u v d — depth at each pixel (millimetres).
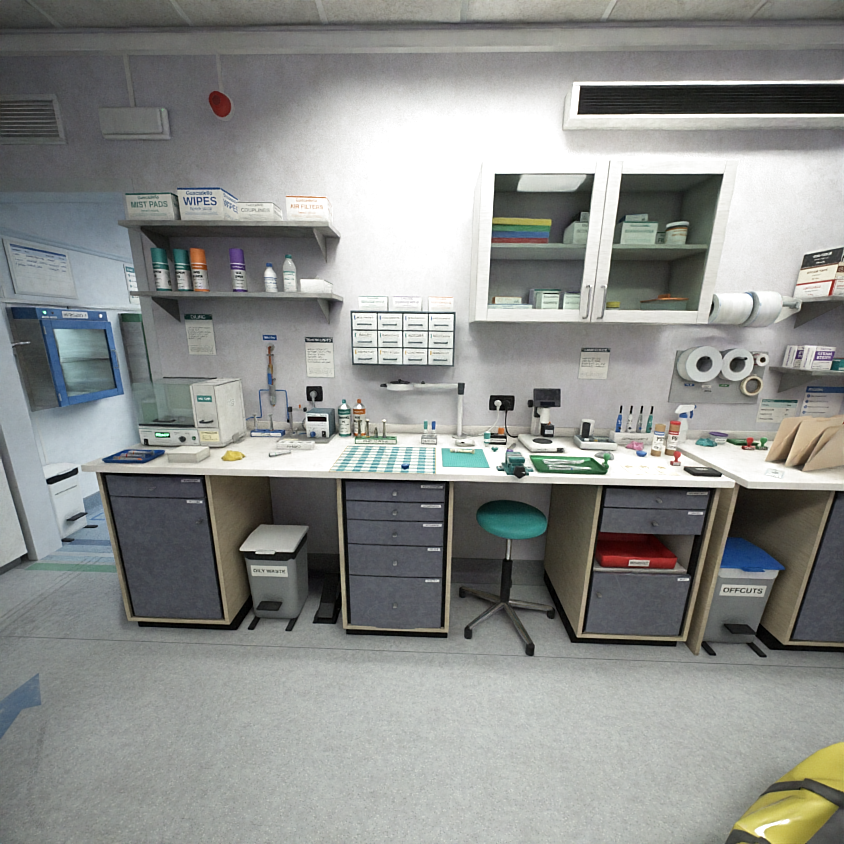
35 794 1204
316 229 1718
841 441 1535
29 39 1681
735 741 1388
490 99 1708
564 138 1737
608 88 1599
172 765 1289
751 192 1766
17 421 2265
